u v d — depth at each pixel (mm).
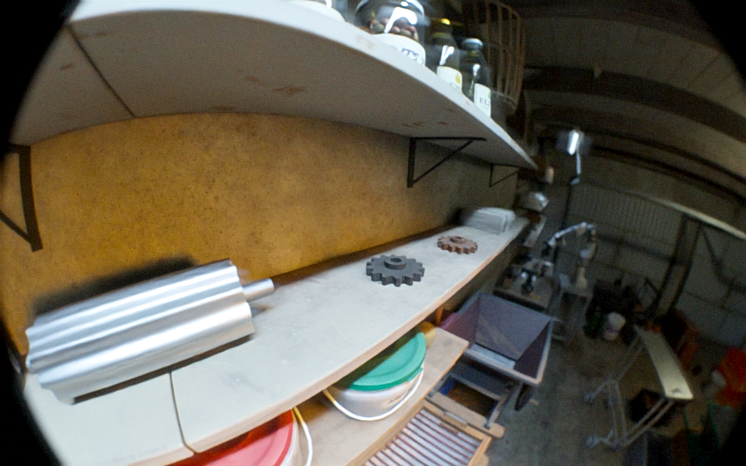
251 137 276
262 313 266
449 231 719
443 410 881
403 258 414
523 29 499
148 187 182
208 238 269
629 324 2109
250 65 121
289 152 332
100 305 88
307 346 223
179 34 53
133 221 175
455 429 736
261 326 242
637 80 585
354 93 218
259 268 346
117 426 57
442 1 458
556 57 851
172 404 110
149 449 60
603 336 2057
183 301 149
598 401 1247
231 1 52
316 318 272
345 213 460
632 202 2351
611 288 2379
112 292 110
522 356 972
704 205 1213
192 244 251
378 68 152
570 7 323
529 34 732
